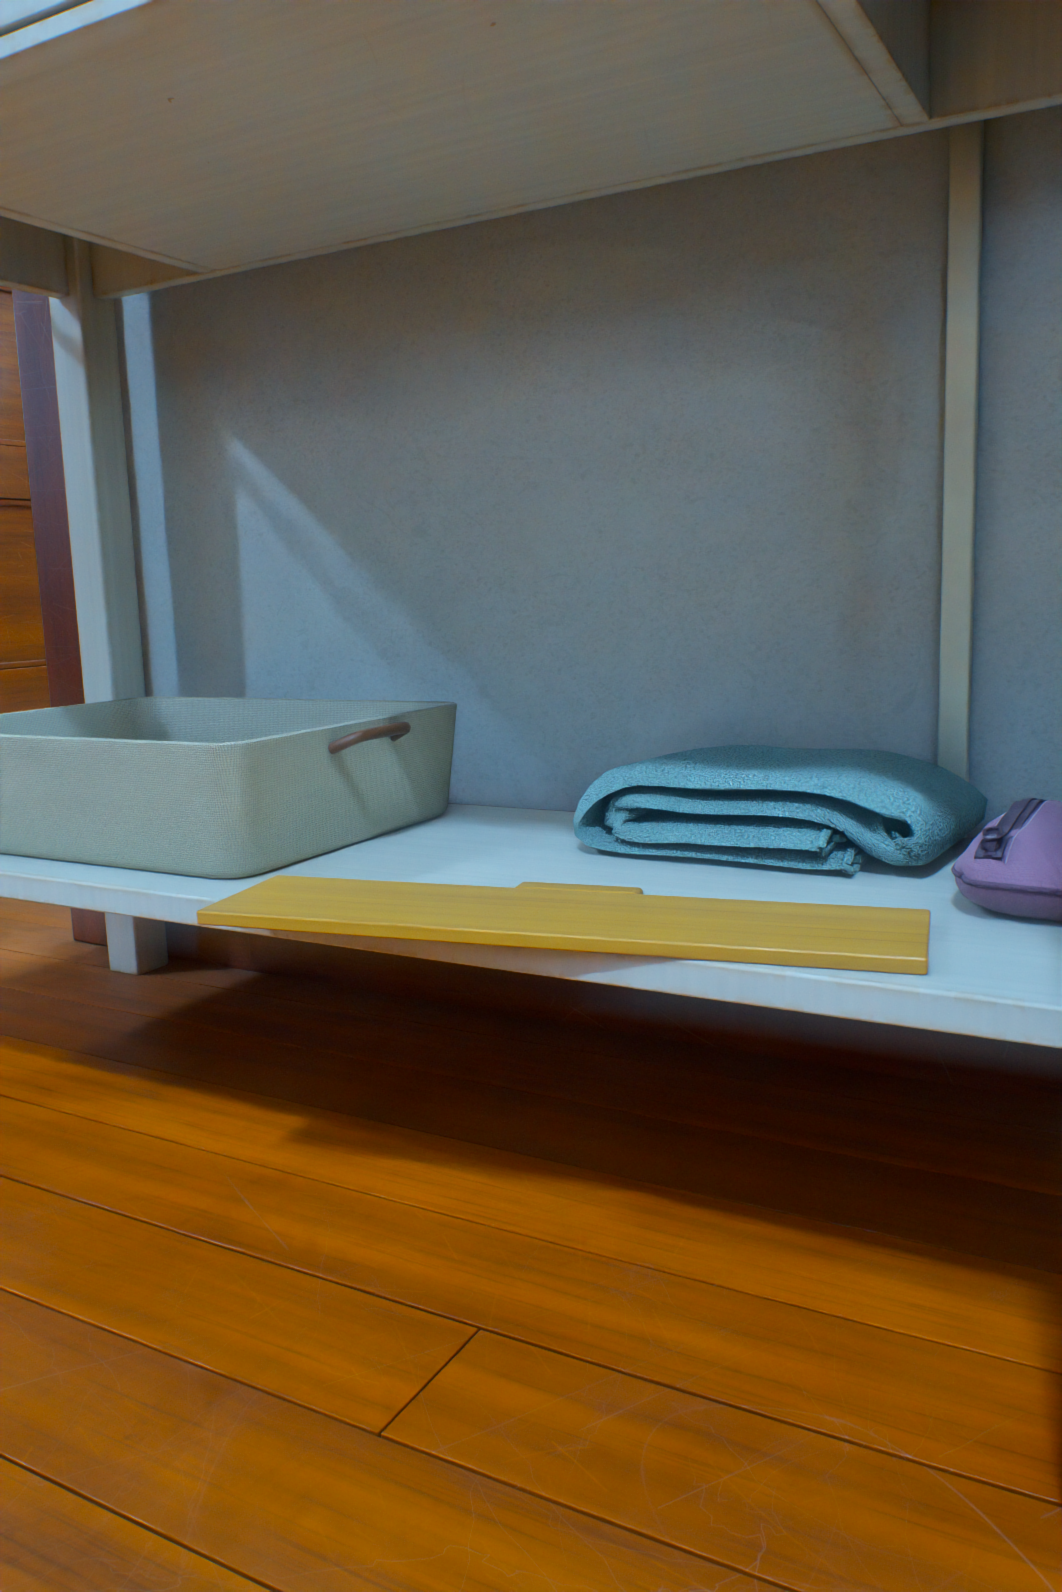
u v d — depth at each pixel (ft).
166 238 2.883
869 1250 2.048
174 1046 3.103
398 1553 1.427
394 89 2.075
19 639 6.998
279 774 2.407
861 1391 1.689
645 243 2.805
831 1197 2.230
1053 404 2.444
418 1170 2.392
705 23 1.865
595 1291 1.957
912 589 2.639
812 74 2.066
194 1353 1.826
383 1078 2.855
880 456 2.627
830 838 2.274
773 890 2.163
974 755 2.632
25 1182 2.392
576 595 3.039
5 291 6.767
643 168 2.514
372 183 2.551
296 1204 2.271
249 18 1.798
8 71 1.942
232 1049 3.070
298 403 3.361
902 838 2.183
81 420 3.442
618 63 2.001
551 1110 2.648
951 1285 1.936
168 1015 3.337
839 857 2.251
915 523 2.614
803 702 2.799
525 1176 2.353
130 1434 1.648
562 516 3.022
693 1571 1.386
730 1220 2.163
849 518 2.681
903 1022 1.636
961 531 2.531
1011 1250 2.030
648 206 2.787
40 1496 1.535
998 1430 1.599
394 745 2.747
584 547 3.007
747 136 2.349
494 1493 1.520
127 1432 1.652
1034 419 2.466
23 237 3.243
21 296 3.731
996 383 2.490
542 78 2.051
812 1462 1.555
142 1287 2.008
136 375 3.637
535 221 2.929
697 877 2.279
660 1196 2.257
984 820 2.644
